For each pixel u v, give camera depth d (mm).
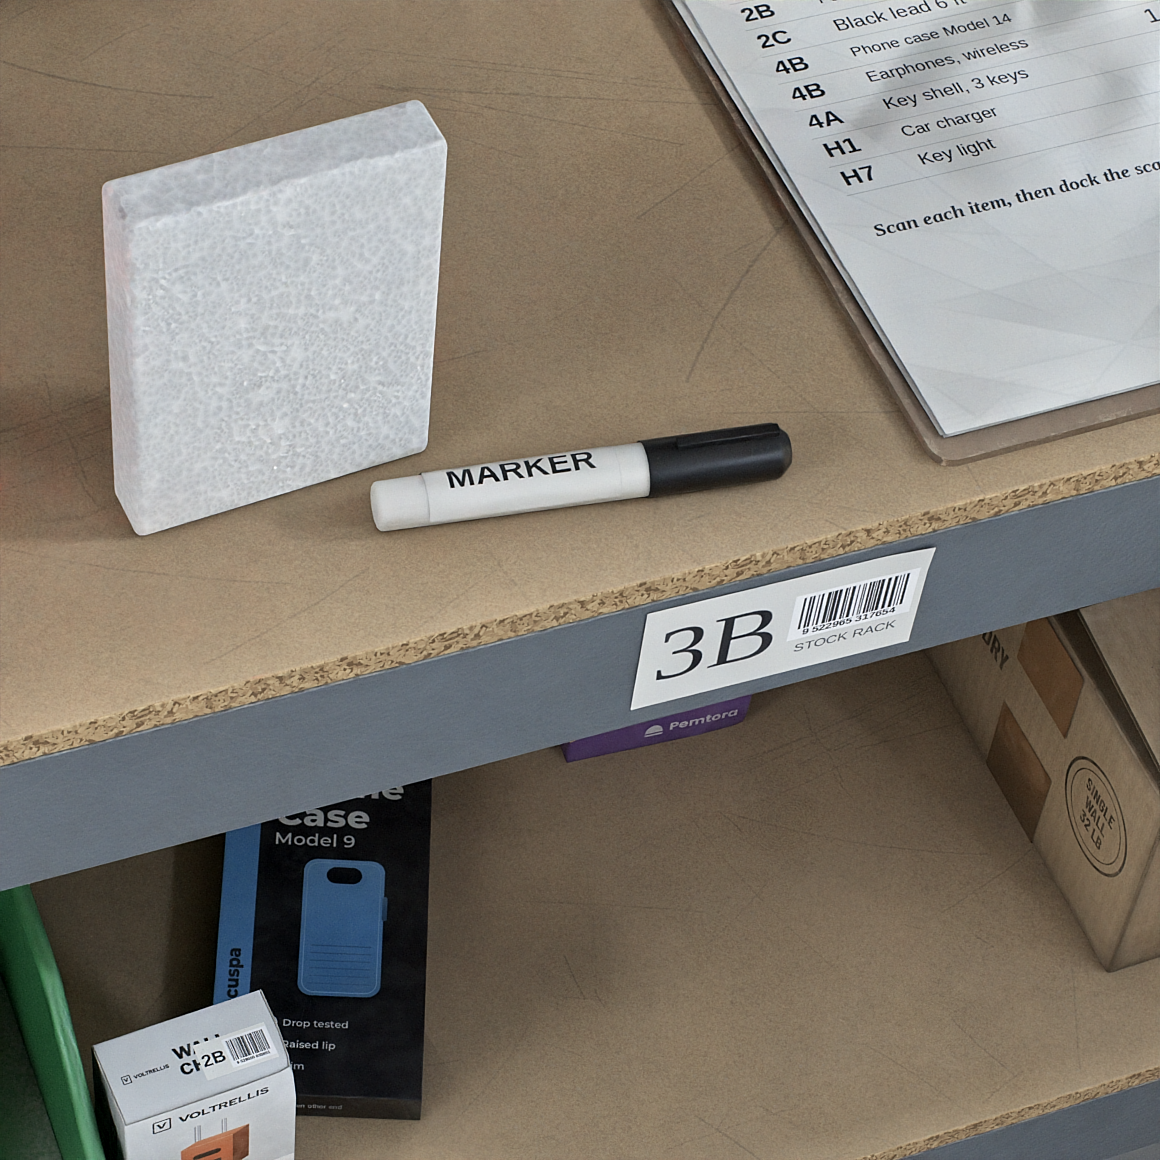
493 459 1102
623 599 1080
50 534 1067
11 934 1410
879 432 1123
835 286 1157
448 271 1150
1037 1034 1518
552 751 1587
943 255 1168
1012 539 1136
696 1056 1496
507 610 1065
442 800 1565
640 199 1178
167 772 1061
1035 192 1190
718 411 1123
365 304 1029
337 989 1478
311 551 1072
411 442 1091
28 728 1022
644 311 1147
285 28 1213
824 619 1131
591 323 1141
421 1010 1476
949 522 1115
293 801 1099
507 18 1227
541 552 1080
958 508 1110
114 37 1203
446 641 1062
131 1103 1329
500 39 1220
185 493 1059
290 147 985
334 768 1093
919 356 1138
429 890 1535
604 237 1166
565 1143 1464
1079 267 1170
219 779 1074
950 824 1583
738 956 1529
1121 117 1217
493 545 1080
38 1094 1452
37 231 1144
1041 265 1169
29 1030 1435
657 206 1177
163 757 1054
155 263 975
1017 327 1150
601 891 1543
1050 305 1158
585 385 1124
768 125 1198
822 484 1108
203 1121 1345
